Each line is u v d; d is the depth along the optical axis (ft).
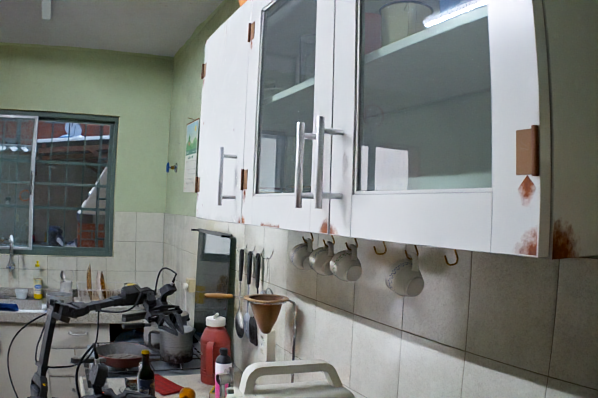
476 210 1.707
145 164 11.086
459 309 3.083
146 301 5.668
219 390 5.049
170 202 10.810
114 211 10.770
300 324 5.030
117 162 10.806
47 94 10.101
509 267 2.741
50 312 4.927
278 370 3.184
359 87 2.448
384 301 3.803
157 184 11.204
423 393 3.319
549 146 1.486
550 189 1.485
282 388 3.262
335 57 2.629
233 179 3.991
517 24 1.541
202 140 4.875
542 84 1.480
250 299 4.829
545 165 1.475
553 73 1.498
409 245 3.574
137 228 10.965
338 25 2.612
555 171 1.486
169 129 11.321
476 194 1.710
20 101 9.831
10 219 23.274
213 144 4.532
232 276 6.909
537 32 1.481
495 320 2.804
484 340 2.867
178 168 10.274
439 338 3.227
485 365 2.838
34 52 9.941
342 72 2.560
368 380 3.922
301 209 2.910
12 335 8.220
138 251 10.964
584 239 1.563
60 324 8.650
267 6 3.573
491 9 1.646
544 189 1.471
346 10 2.543
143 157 11.067
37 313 8.362
